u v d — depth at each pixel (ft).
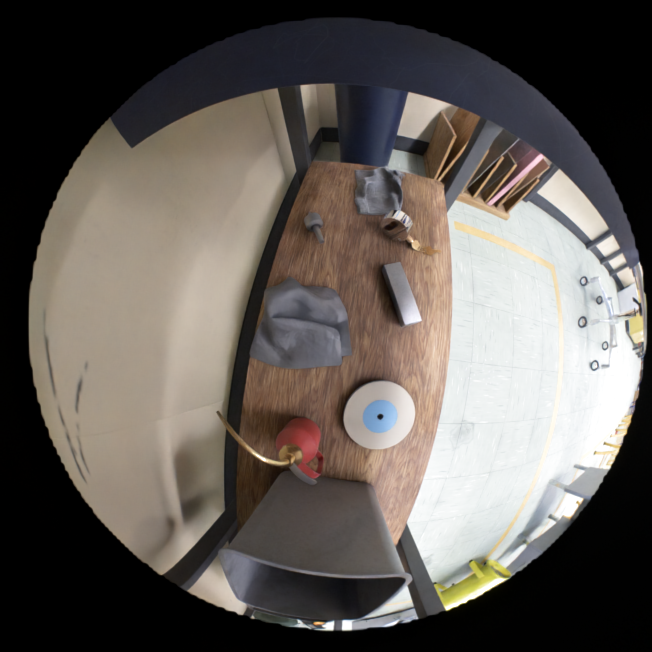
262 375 1.314
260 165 1.368
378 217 1.531
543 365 1.926
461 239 2.284
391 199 1.481
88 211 0.251
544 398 1.832
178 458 0.913
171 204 0.694
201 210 0.932
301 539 0.535
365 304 1.392
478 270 2.197
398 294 1.305
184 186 0.727
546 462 1.592
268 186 1.638
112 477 0.337
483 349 2.010
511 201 2.064
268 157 1.434
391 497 1.118
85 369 0.357
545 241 2.318
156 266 0.727
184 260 0.922
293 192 2.255
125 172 0.345
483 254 2.242
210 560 0.518
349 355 1.329
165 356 0.877
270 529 0.558
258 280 1.933
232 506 1.212
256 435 1.233
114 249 0.455
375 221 1.523
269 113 1.103
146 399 0.720
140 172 0.424
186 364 1.069
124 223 0.464
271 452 1.208
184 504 0.834
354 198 1.576
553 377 1.878
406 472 1.158
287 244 1.497
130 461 0.509
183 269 0.931
